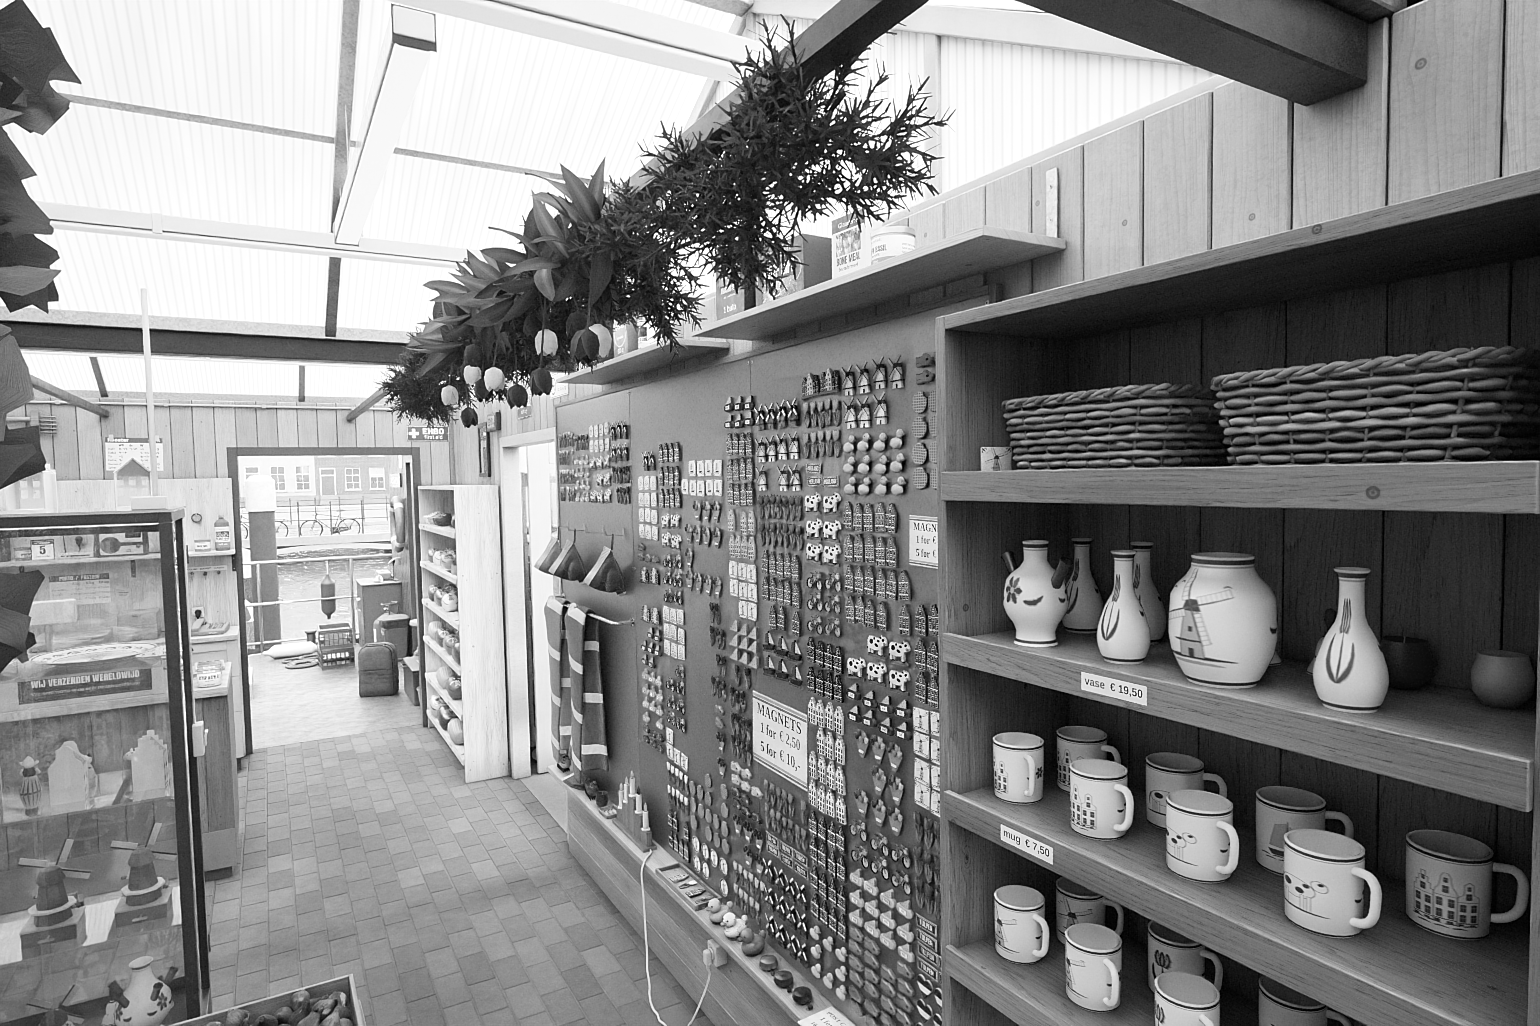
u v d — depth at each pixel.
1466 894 0.959
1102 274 1.483
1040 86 1.637
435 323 2.028
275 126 2.559
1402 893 1.073
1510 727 0.886
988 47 1.747
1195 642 1.063
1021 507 1.480
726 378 2.658
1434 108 1.059
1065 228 1.547
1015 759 1.376
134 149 2.514
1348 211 1.146
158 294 3.047
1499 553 1.004
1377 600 1.117
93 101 2.349
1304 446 0.960
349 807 4.954
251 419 5.906
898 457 1.930
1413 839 1.028
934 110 1.874
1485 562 1.016
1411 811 1.094
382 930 3.587
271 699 7.476
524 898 3.838
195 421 5.744
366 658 7.455
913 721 1.950
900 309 1.919
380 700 7.370
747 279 1.158
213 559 5.805
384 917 3.694
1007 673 1.279
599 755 3.717
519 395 1.774
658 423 3.129
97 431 5.484
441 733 5.958
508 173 2.938
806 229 2.349
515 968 3.290
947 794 1.406
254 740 6.286
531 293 1.583
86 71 2.275
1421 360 0.850
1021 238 1.487
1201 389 1.145
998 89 1.729
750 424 2.517
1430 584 1.065
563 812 4.818
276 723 6.722
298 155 2.669
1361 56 1.107
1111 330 1.420
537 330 1.690
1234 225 1.280
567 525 3.866
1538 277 0.962
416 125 2.675
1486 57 1.012
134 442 5.581
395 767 5.633
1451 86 1.043
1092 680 1.146
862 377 2.043
